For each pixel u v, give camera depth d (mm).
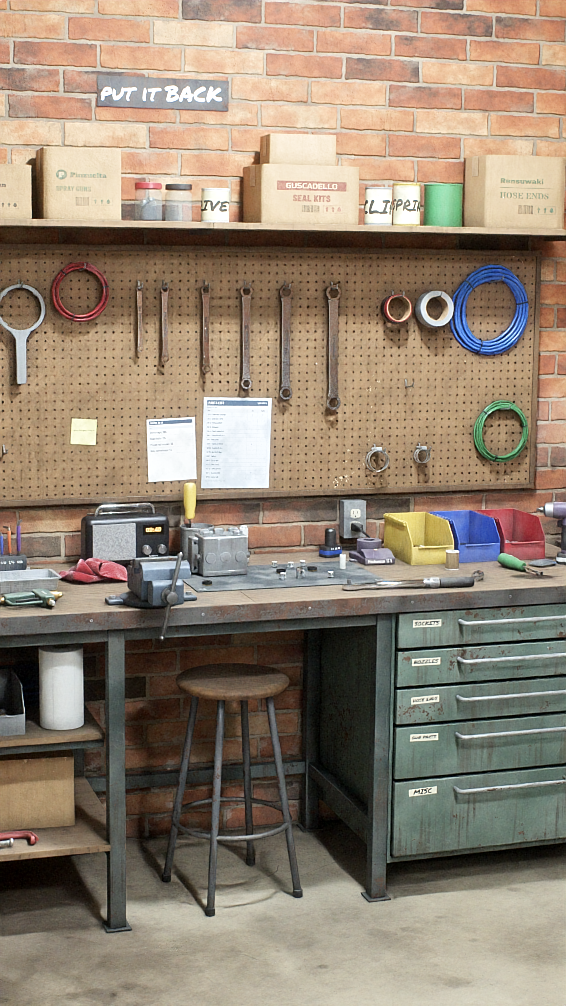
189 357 4823
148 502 4878
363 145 4920
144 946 4234
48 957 4157
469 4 4958
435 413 5097
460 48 4970
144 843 4991
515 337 5121
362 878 4725
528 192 4869
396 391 5045
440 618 4466
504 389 5159
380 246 4985
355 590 4464
